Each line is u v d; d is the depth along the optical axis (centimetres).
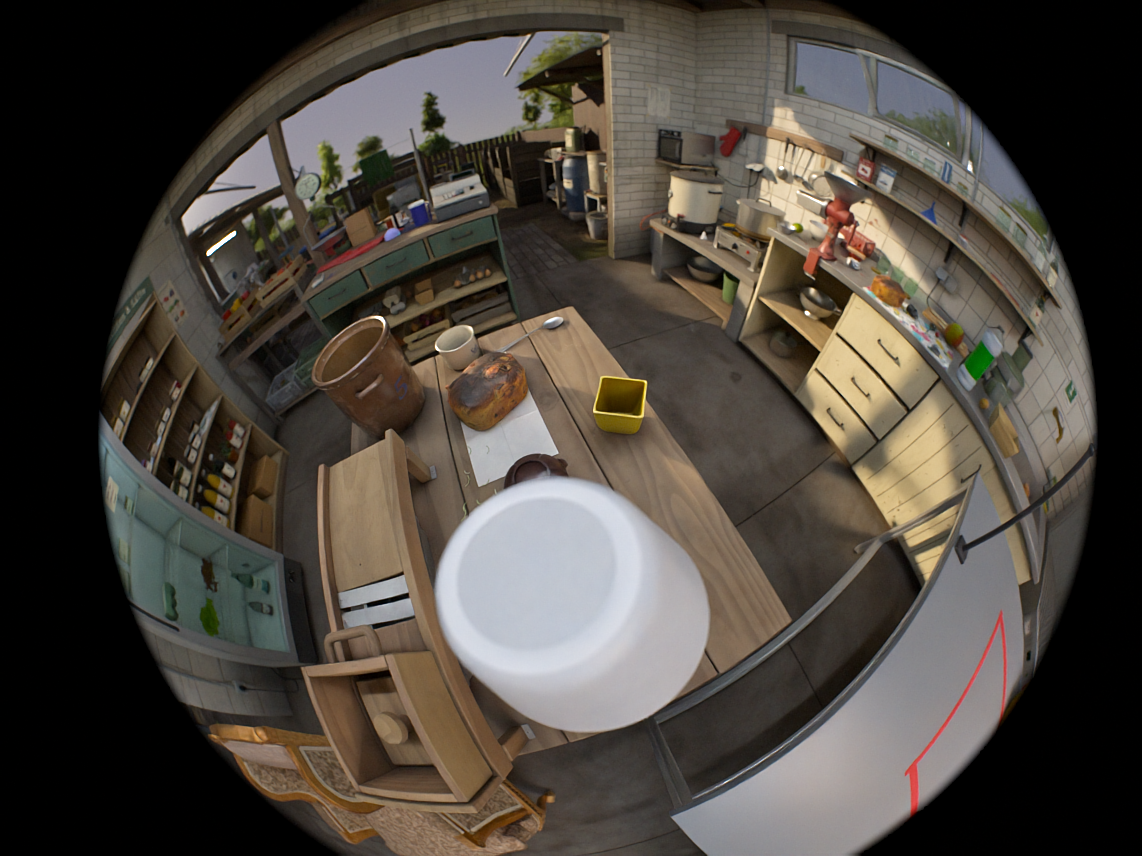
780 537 122.5
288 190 77.8
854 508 125.6
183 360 51.6
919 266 84.8
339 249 131.7
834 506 127.6
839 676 80.6
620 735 80.7
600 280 238.2
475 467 58.0
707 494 53.6
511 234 317.5
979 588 27.7
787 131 104.1
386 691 23.7
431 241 126.9
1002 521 39.9
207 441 82.1
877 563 107.4
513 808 40.9
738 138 137.0
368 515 39.7
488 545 16.4
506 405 62.3
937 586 33.7
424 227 125.7
